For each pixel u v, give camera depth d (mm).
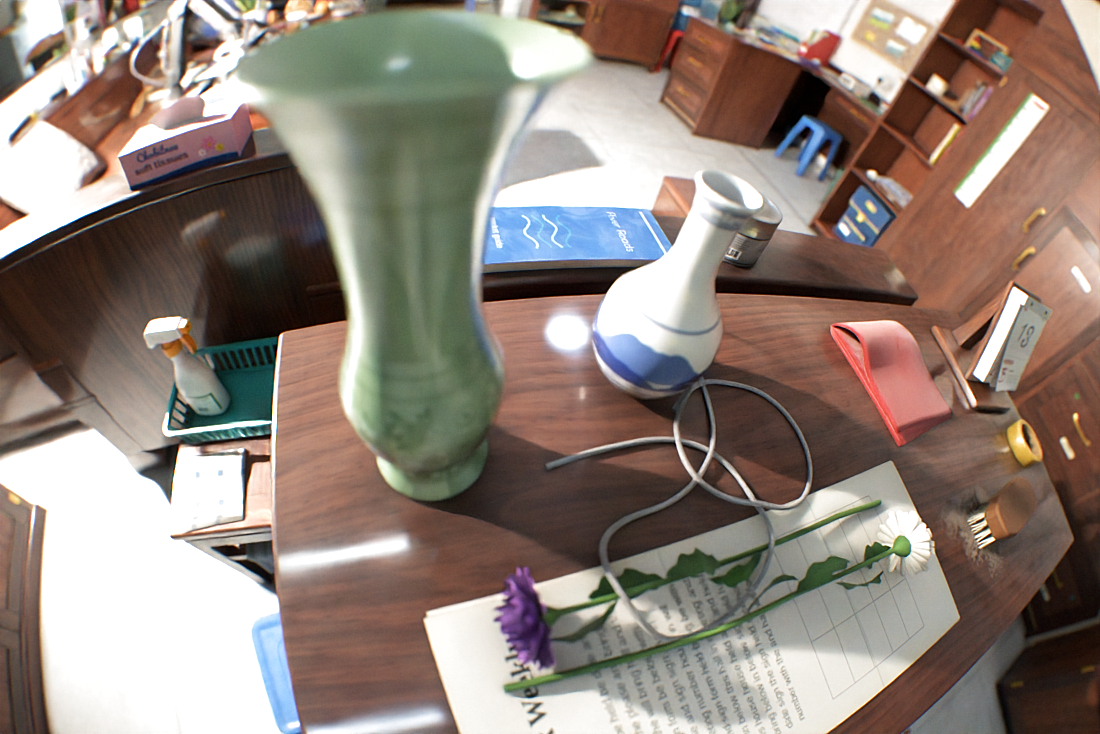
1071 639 1062
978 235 1342
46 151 517
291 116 64
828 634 295
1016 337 430
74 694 552
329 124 68
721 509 322
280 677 605
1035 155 958
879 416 417
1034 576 389
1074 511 1143
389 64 108
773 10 2569
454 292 148
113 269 426
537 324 358
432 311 149
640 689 252
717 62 2043
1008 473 456
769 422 371
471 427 208
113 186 352
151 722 626
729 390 375
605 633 263
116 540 775
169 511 864
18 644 465
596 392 341
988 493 422
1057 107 768
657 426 340
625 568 269
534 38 106
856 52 2133
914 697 286
